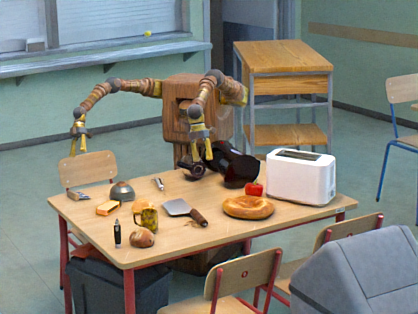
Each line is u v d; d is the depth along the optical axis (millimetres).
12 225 4633
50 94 6349
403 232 2327
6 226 4623
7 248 4295
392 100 4470
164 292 2970
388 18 6202
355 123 6387
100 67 6492
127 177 5384
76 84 6430
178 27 6921
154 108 6787
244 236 2846
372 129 6176
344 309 2199
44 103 6342
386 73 6308
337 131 6185
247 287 2510
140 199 3105
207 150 3083
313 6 7064
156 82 3840
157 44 6677
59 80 6359
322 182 3008
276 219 2945
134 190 3377
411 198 4642
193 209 3019
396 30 6139
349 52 6692
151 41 6601
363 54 6532
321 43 7030
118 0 6630
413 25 5965
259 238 4202
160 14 6826
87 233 2930
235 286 2478
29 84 6256
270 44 5149
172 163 5634
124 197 3233
